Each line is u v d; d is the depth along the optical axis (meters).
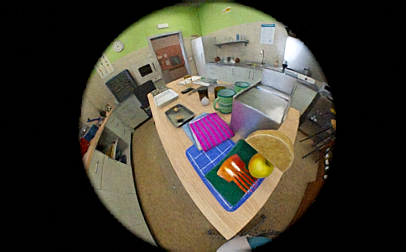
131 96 1.368
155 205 0.734
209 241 0.428
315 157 0.695
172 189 0.889
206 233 0.500
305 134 1.006
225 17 0.990
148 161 1.208
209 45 1.693
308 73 0.583
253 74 1.230
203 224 0.578
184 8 0.917
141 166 1.150
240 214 0.144
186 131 0.355
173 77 4.164
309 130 0.873
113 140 1.062
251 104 0.199
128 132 1.569
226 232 0.116
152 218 0.604
